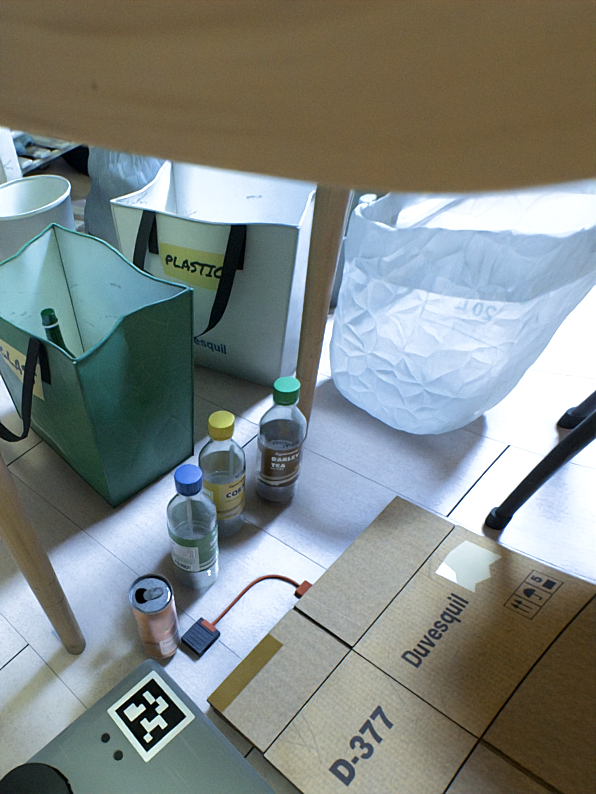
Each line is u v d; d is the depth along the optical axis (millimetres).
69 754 474
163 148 101
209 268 879
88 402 686
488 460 802
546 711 557
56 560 816
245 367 989
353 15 72
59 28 105
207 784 441
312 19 75
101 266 844
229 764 447
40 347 702
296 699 598
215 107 89
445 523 710
